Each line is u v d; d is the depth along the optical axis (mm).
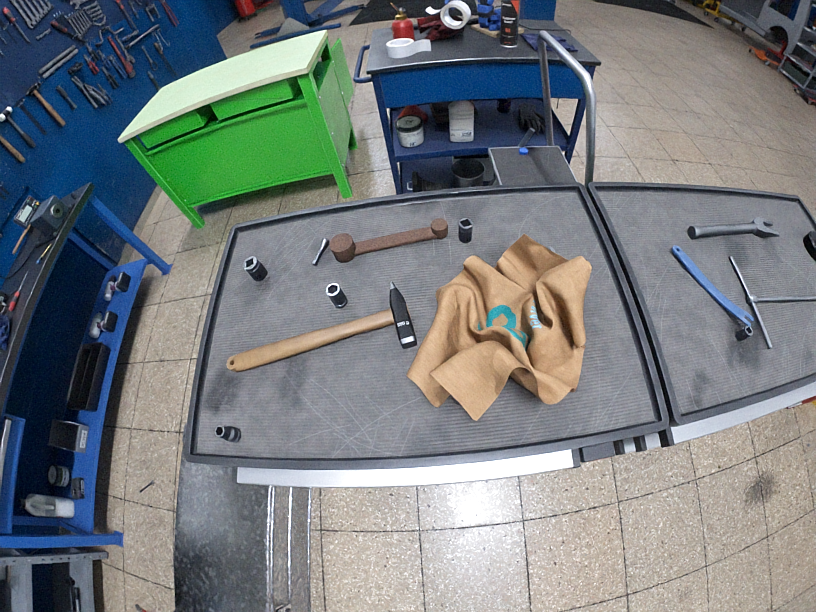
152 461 1307
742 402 353
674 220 518
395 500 1189
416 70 934
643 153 1939
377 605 1004
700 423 422
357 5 4020
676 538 975
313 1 5163
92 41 1243
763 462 1023
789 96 2599
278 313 503
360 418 421
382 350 460
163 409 1429
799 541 804
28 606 536
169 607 975
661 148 1963
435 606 990
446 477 439
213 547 834
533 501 1136
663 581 905
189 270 1826
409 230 550
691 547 943
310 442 411
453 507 1159
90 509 1036
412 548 1100
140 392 1483
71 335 1443
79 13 1043
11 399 967
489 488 1178
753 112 2280
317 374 453
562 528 1075
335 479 449
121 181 1836
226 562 812
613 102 2261
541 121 1333
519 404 410
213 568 801
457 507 1157
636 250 495
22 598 541
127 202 1920
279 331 489
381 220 567
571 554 1024
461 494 1178
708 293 447
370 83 2636
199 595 755
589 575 976
